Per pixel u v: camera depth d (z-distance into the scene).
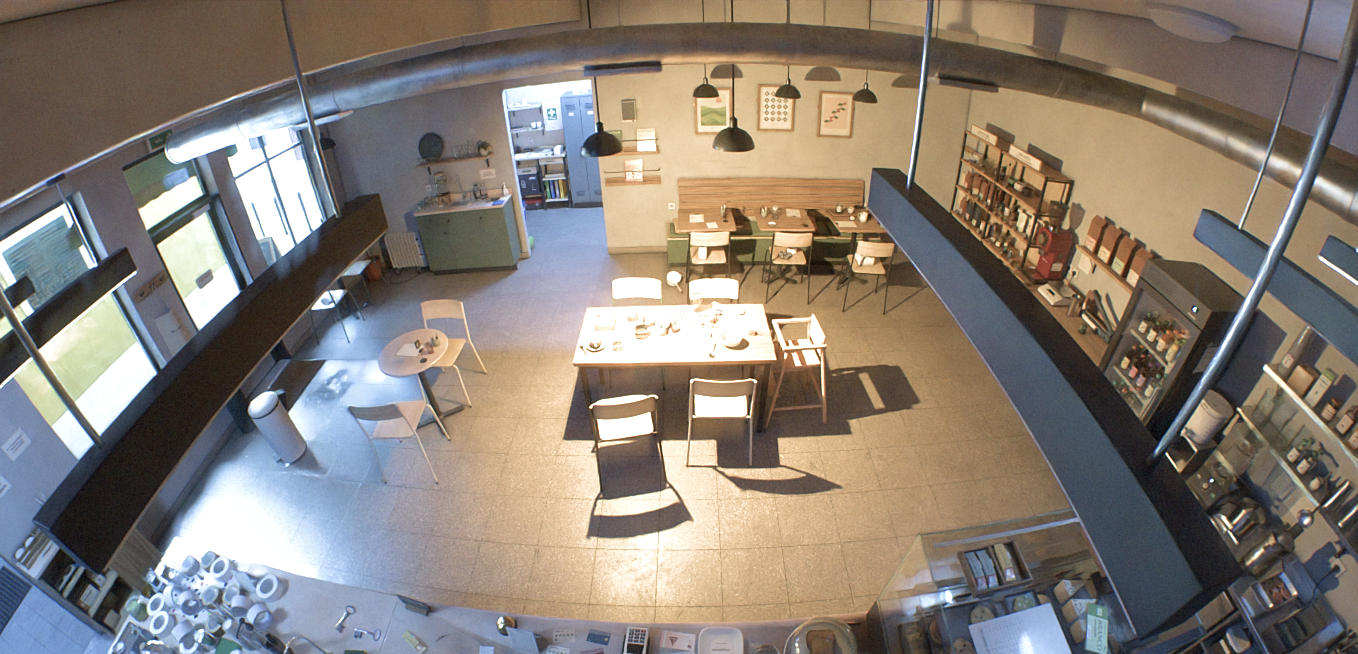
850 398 4.035
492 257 6.110
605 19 4.759
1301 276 0.359
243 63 0.831
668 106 5.312
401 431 3.403
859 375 4.256
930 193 5.627
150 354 3.192
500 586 2.874
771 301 5.311
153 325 3.115
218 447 3.820
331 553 3.023
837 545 2.949
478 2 2.148
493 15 2.365
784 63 2.261
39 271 3.148
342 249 0.589
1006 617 1.019
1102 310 2.946
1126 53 1.437
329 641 1.628
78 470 0.234
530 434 3.960
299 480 3.575
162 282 3.192
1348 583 0.834
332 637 1.645
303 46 1.025
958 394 3.931
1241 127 1.308
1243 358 1.721
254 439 3.970
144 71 0.578
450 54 2.277
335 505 3.379
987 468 3.251
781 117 5.277
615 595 2.811
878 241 5.608
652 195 5.962
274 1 0.880
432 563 3.002
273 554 2.972
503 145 5.655
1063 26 1.812
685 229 5.143
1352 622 0.752
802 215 5.325
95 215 2.453
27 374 3.028
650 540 3.121
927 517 3.009
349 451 3.850
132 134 0.582
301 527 3.191
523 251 6.495
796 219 5.240
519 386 4.447
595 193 7.657
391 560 3.008
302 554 2.996
